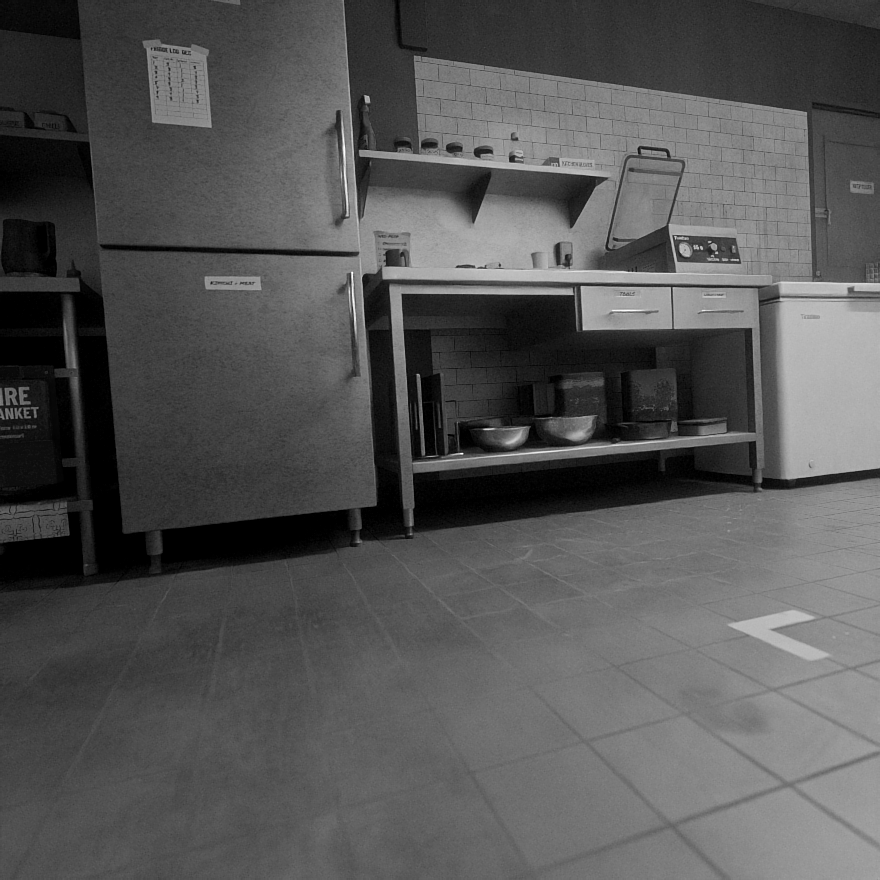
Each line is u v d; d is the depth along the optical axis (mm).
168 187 1519
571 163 2508
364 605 1225
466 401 2600
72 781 667
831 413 2379
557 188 2593
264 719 780
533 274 1920
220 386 1571
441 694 819
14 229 1565
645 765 633
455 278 1833
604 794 590
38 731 784
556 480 2754
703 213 2998
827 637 930
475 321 2529
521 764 648
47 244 1586
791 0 3075
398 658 949
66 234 2090
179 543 1999
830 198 3331
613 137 2815
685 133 2951
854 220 3395
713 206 3017
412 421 2001
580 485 2797
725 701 755
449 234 2556
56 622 1236
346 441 1684
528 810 573
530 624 1062
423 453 1926
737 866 490
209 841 557
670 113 2918
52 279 1552
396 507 2490
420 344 2526
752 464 2319
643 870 492
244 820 584
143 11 1492
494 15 2603
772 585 1195
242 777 655
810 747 647
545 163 2516
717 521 1832
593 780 613
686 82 2946
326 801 605
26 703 869
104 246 1491
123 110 1482
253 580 1472
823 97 3246
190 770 674
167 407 1530
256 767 672
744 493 2314
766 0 3063
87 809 616
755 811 553
